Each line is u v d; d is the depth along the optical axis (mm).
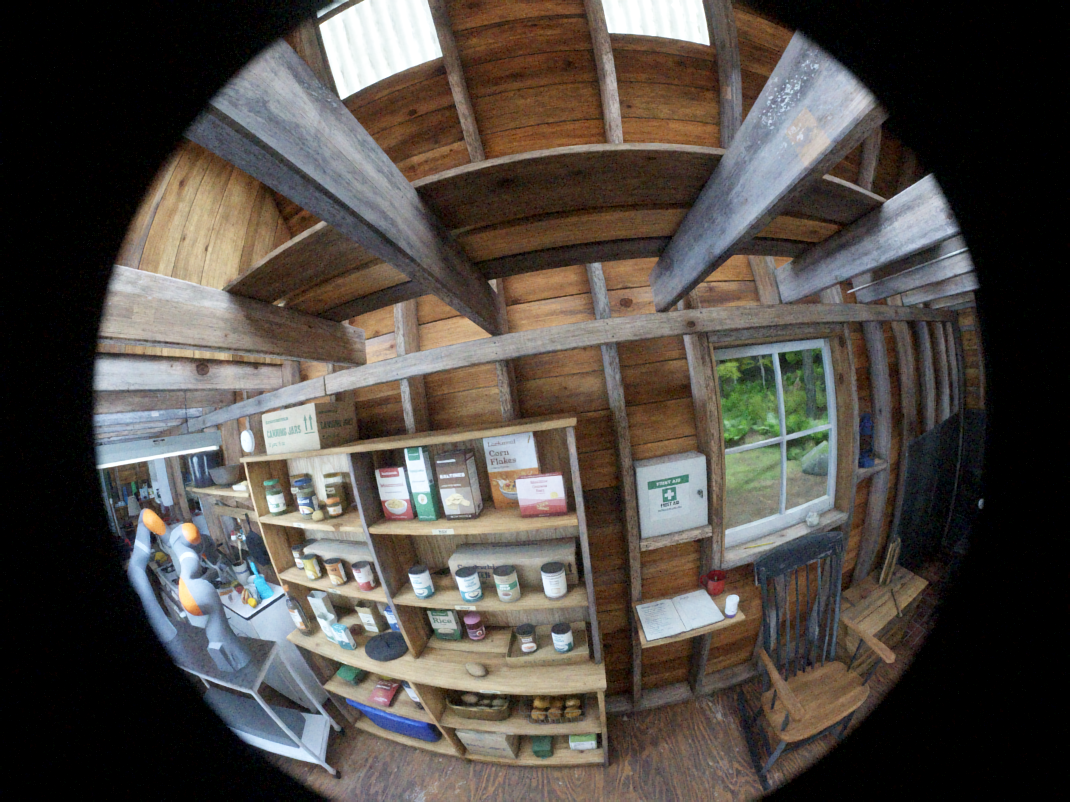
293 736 477
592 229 733
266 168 149
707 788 457
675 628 904
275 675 929
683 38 620
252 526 1449
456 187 483
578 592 944
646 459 1276
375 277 775
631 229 743
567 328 1106
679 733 915
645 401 1281
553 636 996
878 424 1094
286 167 163
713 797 380
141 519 574
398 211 393
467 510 984
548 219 669
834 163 191
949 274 342
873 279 848
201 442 796
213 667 438
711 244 577
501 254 817
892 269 695
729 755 622
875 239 454
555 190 545
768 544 1130
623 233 766
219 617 613
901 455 1099
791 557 1039
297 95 130
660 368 1271
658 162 455
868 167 777
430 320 1351
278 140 136
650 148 418
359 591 986
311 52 421
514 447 1057
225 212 734
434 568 1211
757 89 737
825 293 1115
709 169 460
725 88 762
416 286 918
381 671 845
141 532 535
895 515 1092
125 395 481
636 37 649
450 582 1088
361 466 992
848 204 445
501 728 850
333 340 1001
